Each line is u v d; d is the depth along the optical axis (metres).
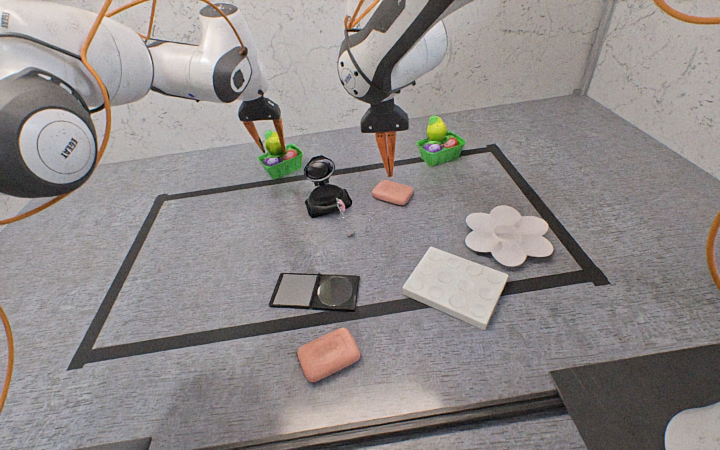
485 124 1.105
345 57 0.498
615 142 0.959
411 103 1.154
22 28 0.338
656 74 0.920
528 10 1.012
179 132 1.128
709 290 0.603
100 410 0.556
